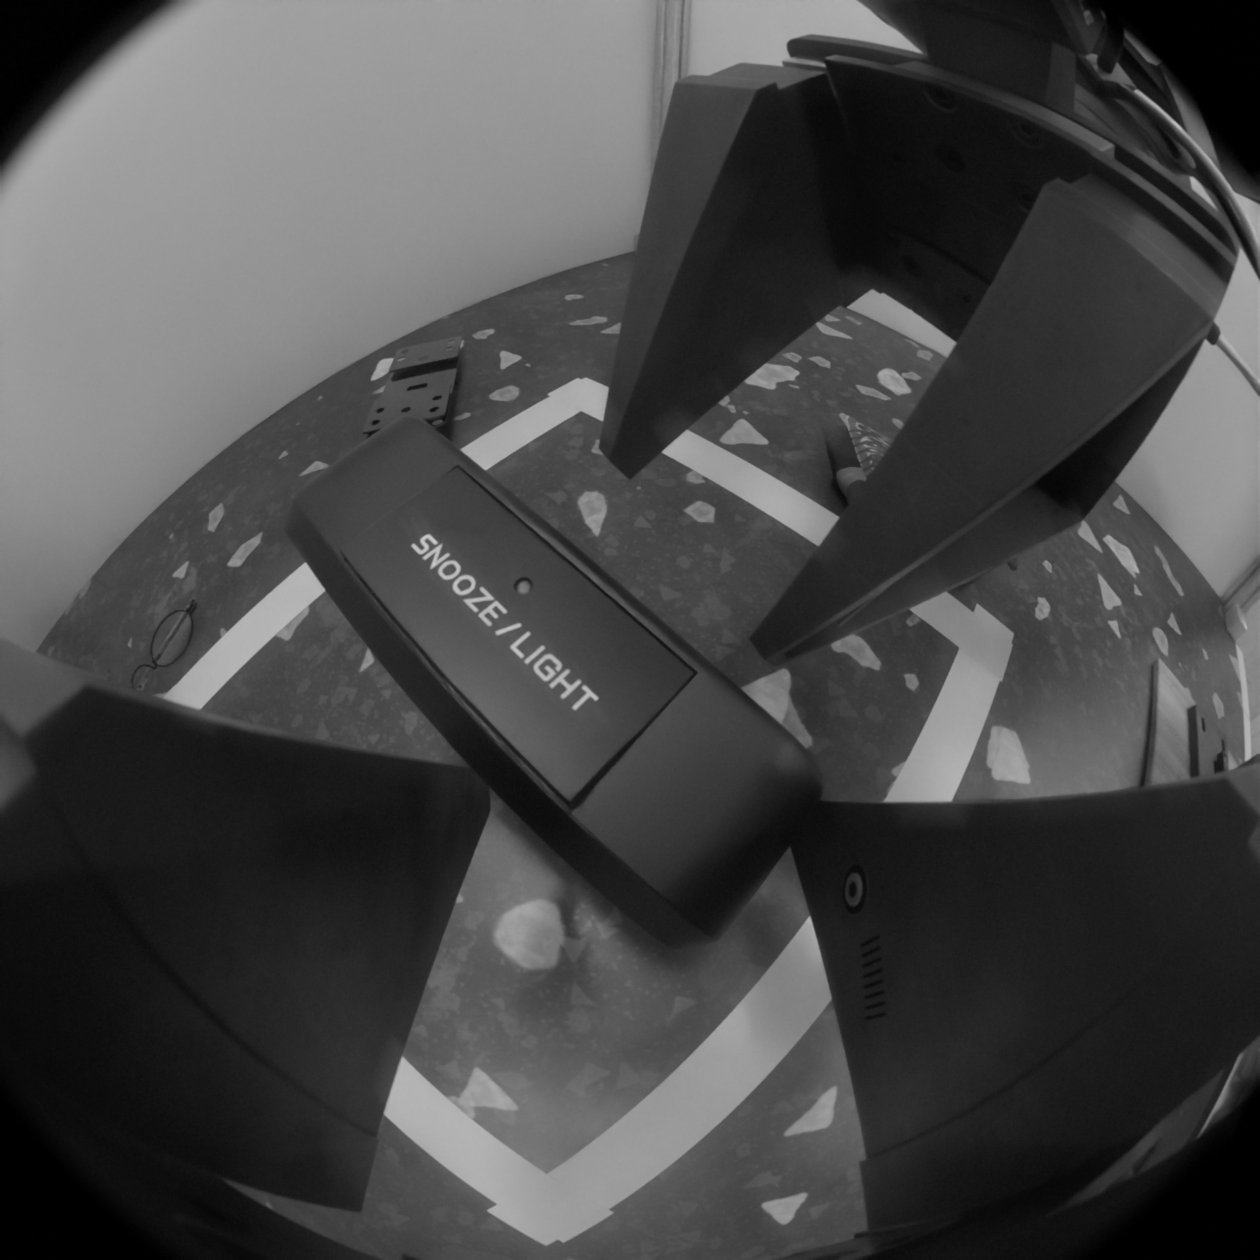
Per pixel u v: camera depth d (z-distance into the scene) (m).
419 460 0.097
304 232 0.260
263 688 0.219
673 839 0.074
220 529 0.281
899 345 0.446
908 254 0.080
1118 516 0.328
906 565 0.061
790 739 0.081
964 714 0.221
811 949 0.167
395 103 0.214
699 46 0.286
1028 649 0.242
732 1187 0.106
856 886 0.066
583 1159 0.116
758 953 0.167
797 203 0.071
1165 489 0.307
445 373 0.347
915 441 0.055
